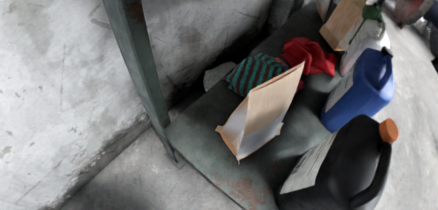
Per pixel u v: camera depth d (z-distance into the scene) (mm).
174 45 545
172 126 497
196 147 467
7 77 188
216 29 671
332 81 622
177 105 789
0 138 206
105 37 341
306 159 367
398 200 497
